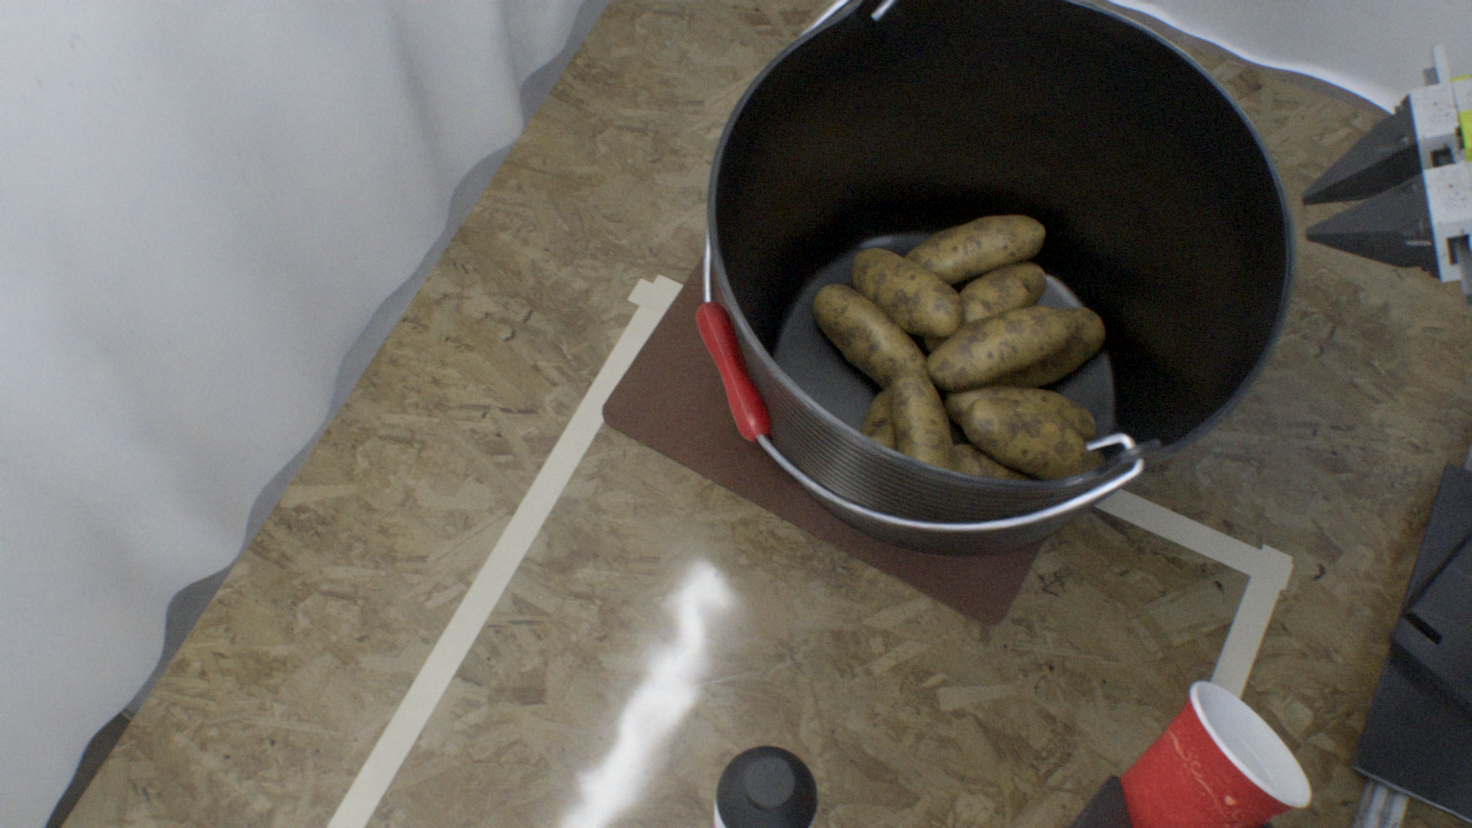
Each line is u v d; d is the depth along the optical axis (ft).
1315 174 3.730
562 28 3.833
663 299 3.577
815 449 2.881
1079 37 3.068
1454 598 3.142
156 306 2.663
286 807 3.076
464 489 3.372
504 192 3.705
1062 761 3.117
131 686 3.139
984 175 3.446
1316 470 3.394
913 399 3.141
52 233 2.309
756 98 2.946
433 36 3.251
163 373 2.781
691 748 3.127
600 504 3.357
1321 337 3.537
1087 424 3.307
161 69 2.359
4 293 2.232
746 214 3.084
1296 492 3.371
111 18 2.196
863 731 3.143
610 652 3.214
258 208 2.843
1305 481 3.382
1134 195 3.226
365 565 3.296
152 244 2.553
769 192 3.177
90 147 2.296
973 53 3.162
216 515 3.140
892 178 3.453
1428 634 3.143
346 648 3.217
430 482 3.379
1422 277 3.606
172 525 3.027
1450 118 2.573
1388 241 2.528
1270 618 3.247
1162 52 2.971
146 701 3.168
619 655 3.211
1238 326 2.880
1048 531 3.138
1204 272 3.065
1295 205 3.692
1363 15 3.622
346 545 3.316
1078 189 3.346
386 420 3.444
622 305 3.571
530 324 3.550
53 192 2.280
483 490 3.371
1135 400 3.333
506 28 3.458
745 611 3.253
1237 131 2.898
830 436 2.700
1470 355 3.517
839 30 3.020
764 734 3.140
